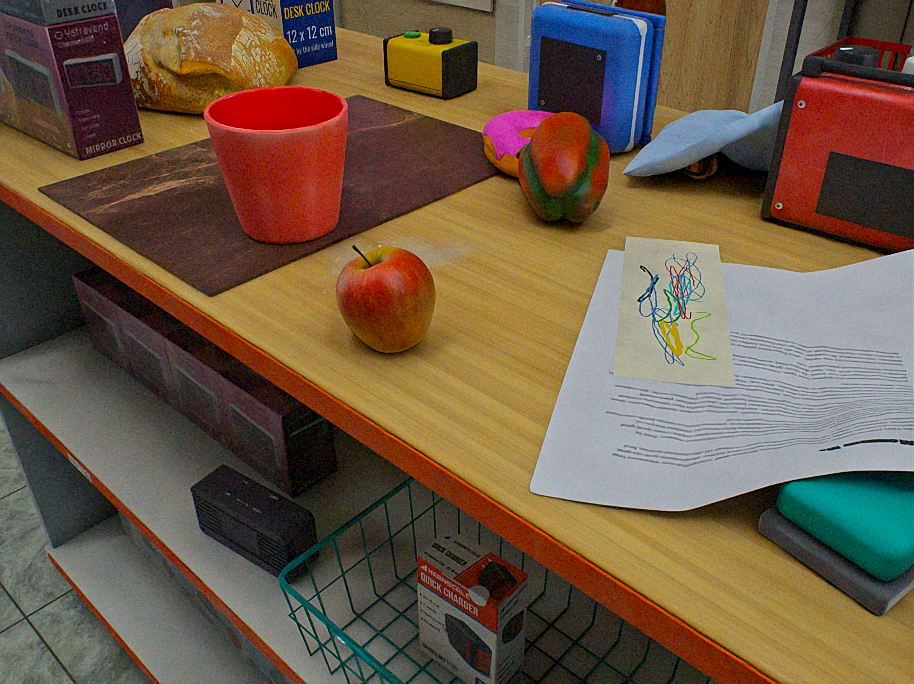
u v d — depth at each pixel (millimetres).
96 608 1314
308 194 619
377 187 739
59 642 1426
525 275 610
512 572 709
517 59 3282
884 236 624
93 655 1404
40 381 1176
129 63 906
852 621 354
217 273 607
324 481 1002
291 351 528
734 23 2709
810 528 372
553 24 787
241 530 874
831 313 556
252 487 891
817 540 376
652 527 400
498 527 424
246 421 976
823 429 426
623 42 740
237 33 903
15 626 1454
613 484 422
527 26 3210
